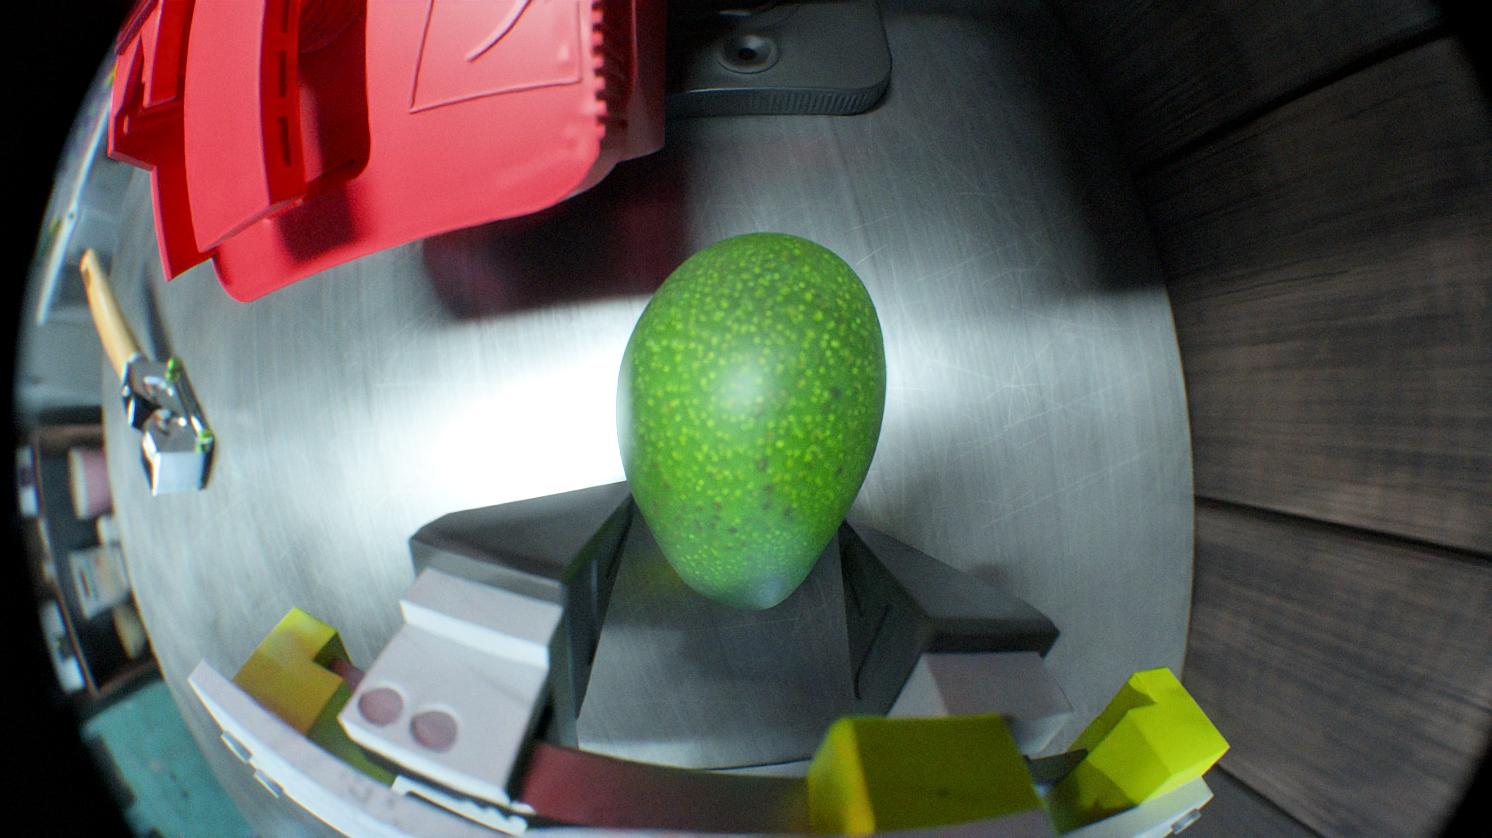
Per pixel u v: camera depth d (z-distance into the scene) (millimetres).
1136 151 144
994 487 142
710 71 113
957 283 139
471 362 122
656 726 132
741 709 135
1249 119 90
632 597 130
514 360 123
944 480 140
